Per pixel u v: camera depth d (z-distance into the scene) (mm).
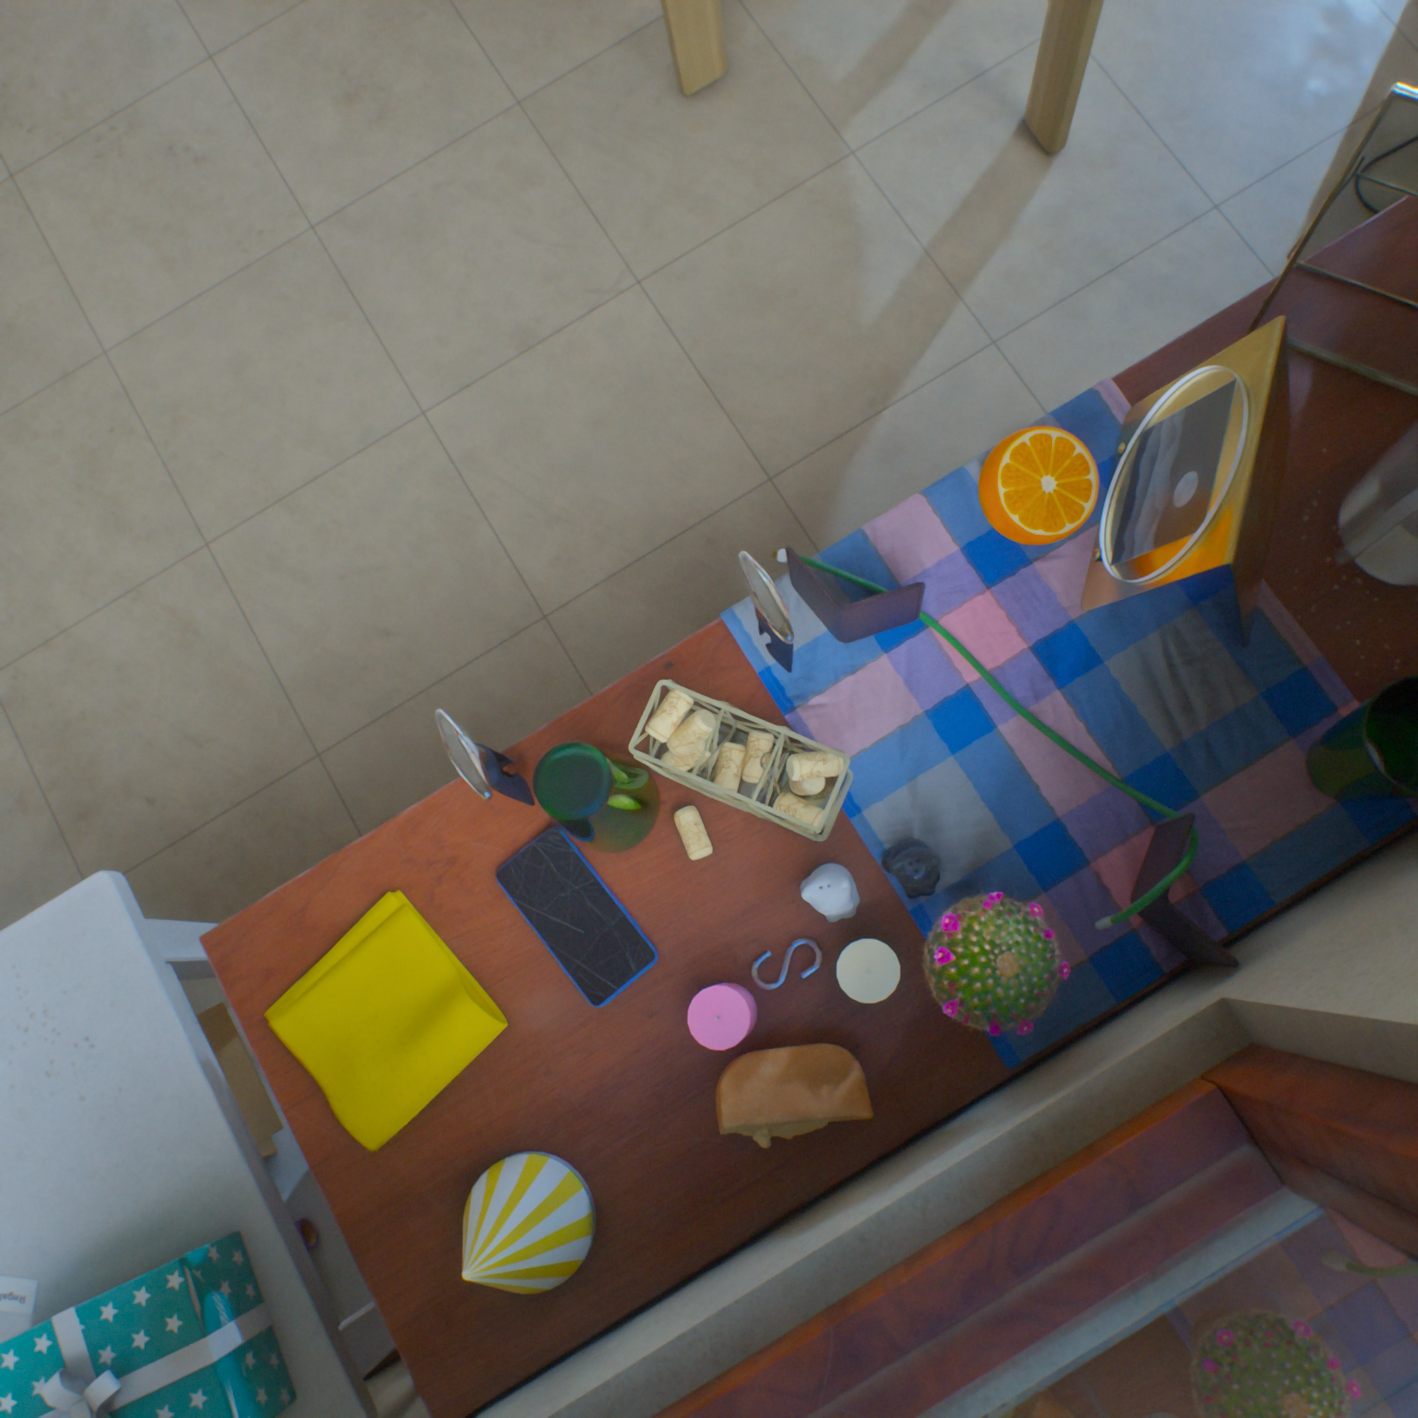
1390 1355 1633
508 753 1046
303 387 2095
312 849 1932
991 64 2080
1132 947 961
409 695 1966
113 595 2055
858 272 2030
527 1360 948
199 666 2013
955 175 2046
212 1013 1533
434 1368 954
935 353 1987
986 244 2016
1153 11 2068
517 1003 1004
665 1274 950
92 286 2179
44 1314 1092
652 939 1002
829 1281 797
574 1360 930
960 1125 916
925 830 995
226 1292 1030
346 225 2150
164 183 2207
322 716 1974
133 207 2203
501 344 2072
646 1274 952
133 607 2047
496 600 1982
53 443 2125
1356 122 1991
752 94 2117
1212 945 854
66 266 2193
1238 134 2008
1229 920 957
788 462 1977
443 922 1023
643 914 1007
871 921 987
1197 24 2055
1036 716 1004
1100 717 999
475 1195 938
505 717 1942
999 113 2061
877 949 910
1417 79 1994
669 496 1986
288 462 2070
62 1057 1137
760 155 2092
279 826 1945
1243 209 1981
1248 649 997
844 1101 913
